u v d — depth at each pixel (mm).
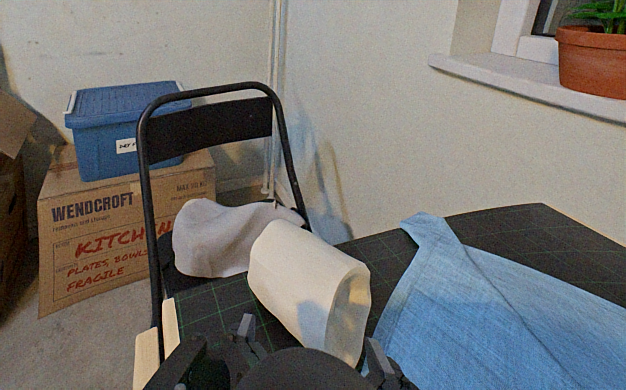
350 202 1217
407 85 945
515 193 732
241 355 168
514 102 711
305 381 108
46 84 1381
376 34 1040
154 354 384
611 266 514
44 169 1452
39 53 1349
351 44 1149
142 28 1455
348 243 482
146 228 778
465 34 828
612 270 509
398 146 991
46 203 1116
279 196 1725
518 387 370
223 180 1758
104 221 1192
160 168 1261
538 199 703
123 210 1205
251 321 221
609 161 625
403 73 955
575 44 596
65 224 1150
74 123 1095
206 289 413
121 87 1386
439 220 529
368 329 382
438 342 382
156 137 855
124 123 1165
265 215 721
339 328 357
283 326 378
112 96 1299
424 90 896
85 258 1200
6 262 1208
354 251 470
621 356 421
